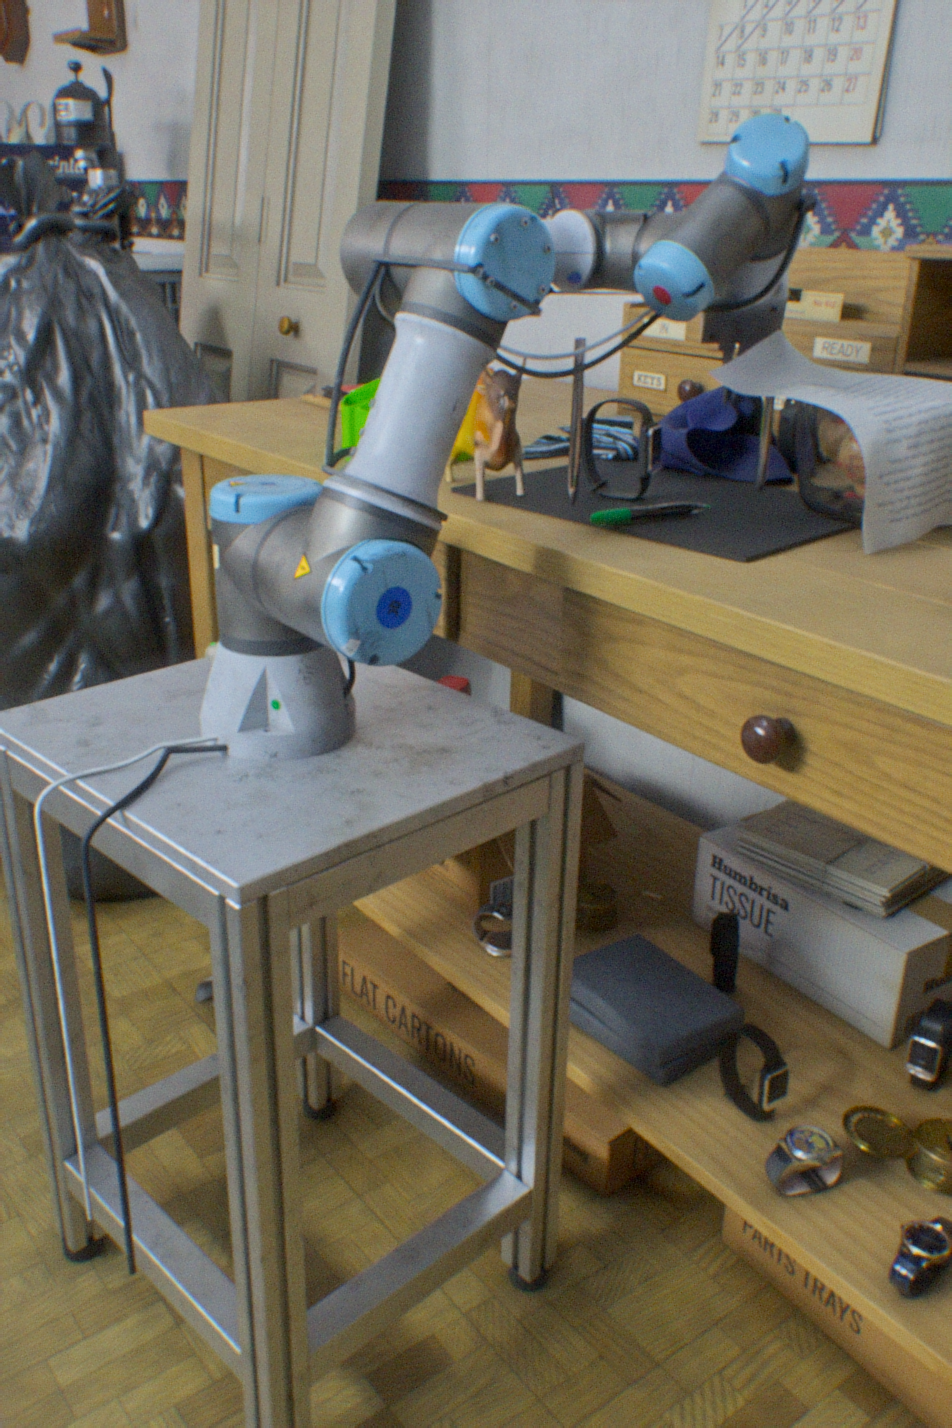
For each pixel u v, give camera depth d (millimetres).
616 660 967
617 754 1975
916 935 1270
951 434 973
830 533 1015
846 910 1312
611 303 1768
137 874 904
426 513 853
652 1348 1169
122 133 2919
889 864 1334
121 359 1717
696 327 1449
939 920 1296
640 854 1663
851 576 909
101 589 1711
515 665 1102
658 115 1626
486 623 1123
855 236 1434
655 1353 1164
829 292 1452
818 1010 1348
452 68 1932
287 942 842
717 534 999
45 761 968
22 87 3347
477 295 819
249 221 2202
